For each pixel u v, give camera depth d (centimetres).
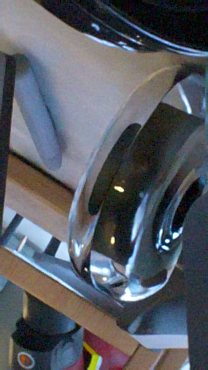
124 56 32.1
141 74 32.7
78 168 51.6
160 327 48.9
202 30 19.4
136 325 47.9
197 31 19.3
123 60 32.5
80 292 397.2
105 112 39.2
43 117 42.6
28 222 639.5
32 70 38.4
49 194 57.0
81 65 35.5
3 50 39.5
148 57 30.9
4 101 11.7
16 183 56.9
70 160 50.9
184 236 15.4
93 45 32.9
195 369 13.9
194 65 29.4
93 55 33.8
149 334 49.1
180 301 46.8
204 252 14.7
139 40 18.7
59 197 57.1
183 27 19.2
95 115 40.5
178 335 47.0
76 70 36.4
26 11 33.6
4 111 11.6
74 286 393.3
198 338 14.1
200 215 15.2
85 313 59.1
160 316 48.1
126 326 47.8
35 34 35.3
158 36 18.5
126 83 34.5
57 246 388.5
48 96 42.0
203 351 13.8
